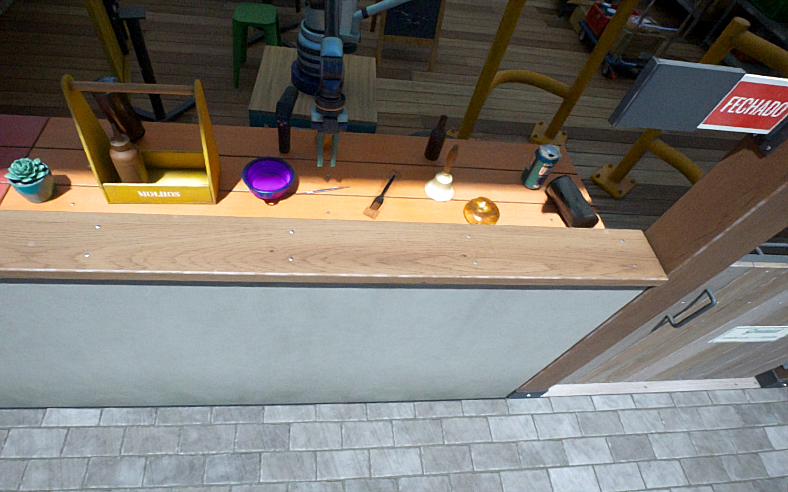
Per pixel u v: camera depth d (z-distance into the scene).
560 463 1.707
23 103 2.536
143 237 0.911
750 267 1.097
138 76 2.820
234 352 1.272
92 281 0.915
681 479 1.725
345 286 0.995
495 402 1.824
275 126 1.766
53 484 1.452
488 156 1.290
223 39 3.204
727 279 1.143
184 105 2.644
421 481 1.608
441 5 3.007
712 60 2.043
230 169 1.126
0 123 1.123
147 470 1.514
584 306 1.164
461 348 1.355
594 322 1.258
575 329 1.292
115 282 0.923
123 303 0.999
